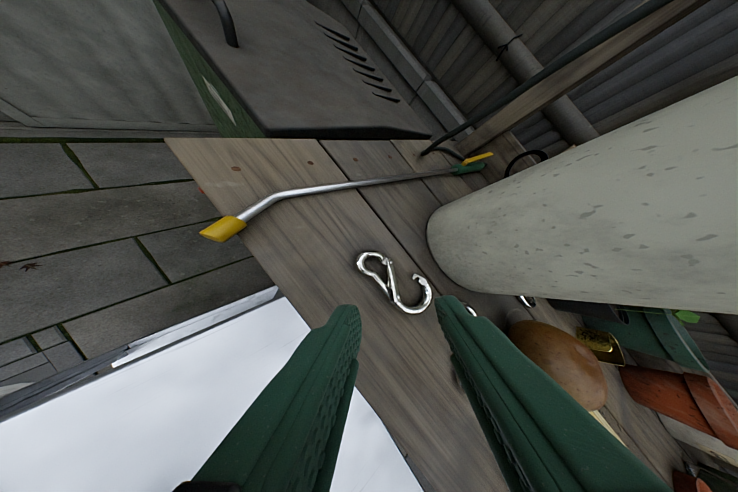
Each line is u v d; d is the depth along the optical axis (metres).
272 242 0.133
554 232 0.113
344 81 0.301
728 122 0.072
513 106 0.300
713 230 0.072
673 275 0.085
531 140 0.466
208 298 0.677
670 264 0.084
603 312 0.252
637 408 0.312
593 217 0.098
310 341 0.062
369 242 0.176
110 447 0.119
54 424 0.113
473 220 0.164
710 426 0.251
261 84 0.223
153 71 0.630
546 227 0.116
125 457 0.120
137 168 0.731
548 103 0.286
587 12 0.320
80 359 0.499
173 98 0.729
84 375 0.360
